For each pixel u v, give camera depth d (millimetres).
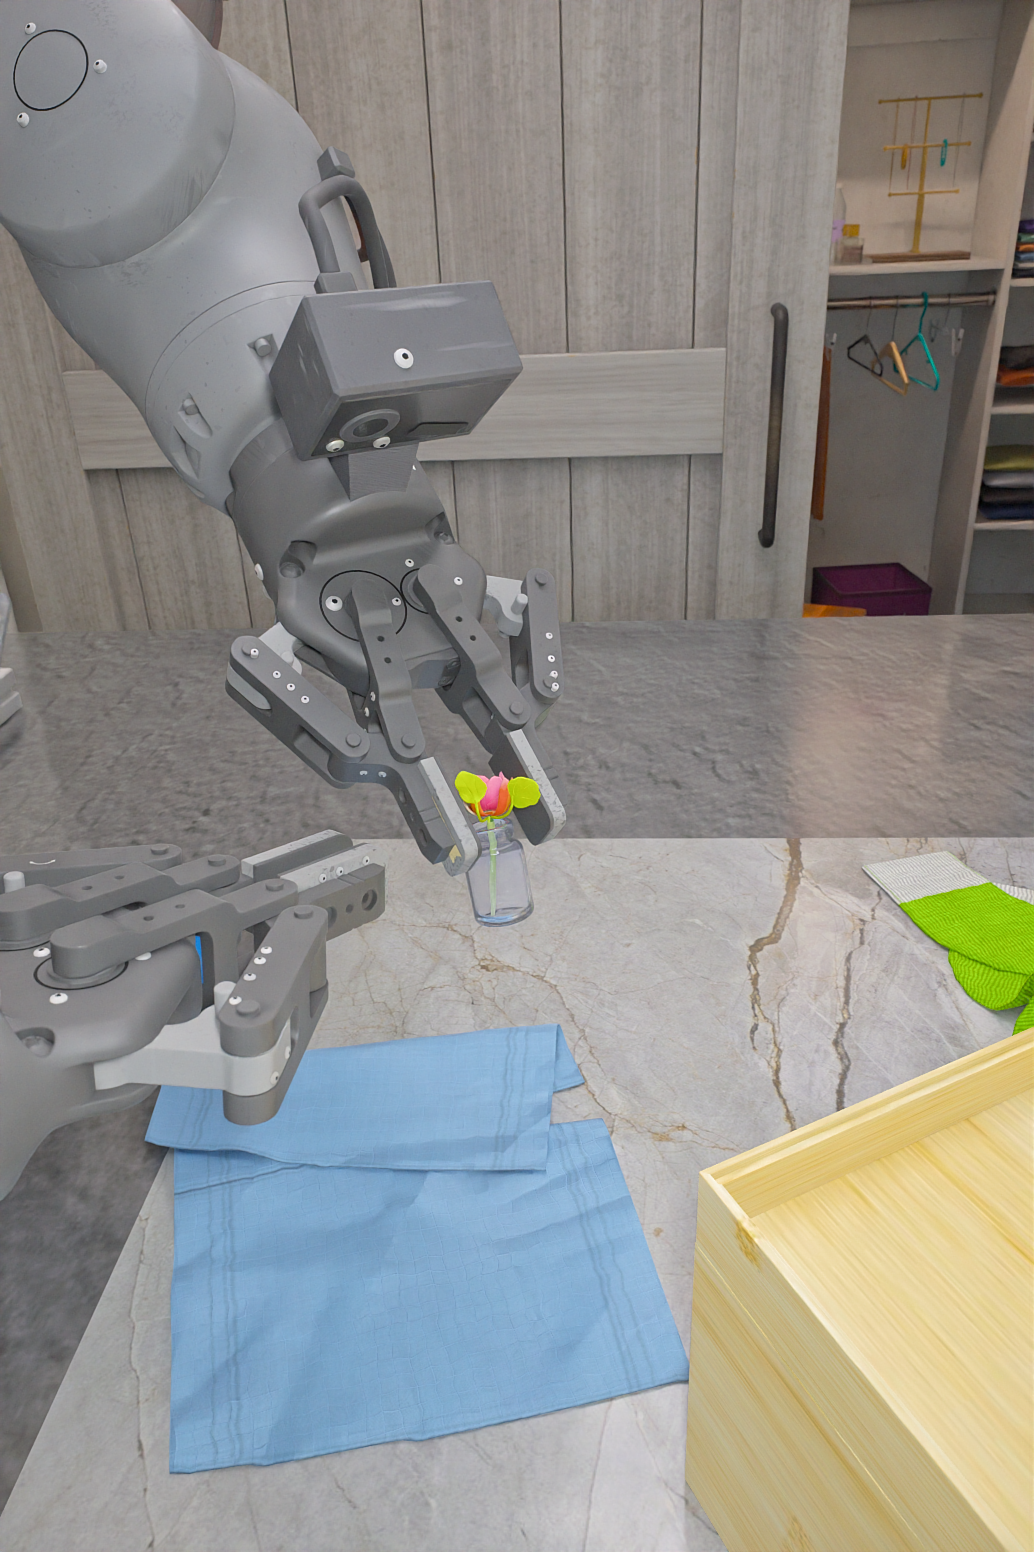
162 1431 408
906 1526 258
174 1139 527
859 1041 580
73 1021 227
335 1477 391
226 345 394
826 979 627
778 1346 296
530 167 1225
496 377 345
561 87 1195
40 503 1446
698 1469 370
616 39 1162
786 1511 316
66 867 299
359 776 377
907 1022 591
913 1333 293
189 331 398
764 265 1230
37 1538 377
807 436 1309
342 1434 402
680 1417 404
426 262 1280
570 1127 531
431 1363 426
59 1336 447
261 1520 379
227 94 396
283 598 388
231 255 401
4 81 385
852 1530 283
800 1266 313
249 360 392
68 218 385
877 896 698
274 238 407
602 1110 544
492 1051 564
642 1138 526
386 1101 547
